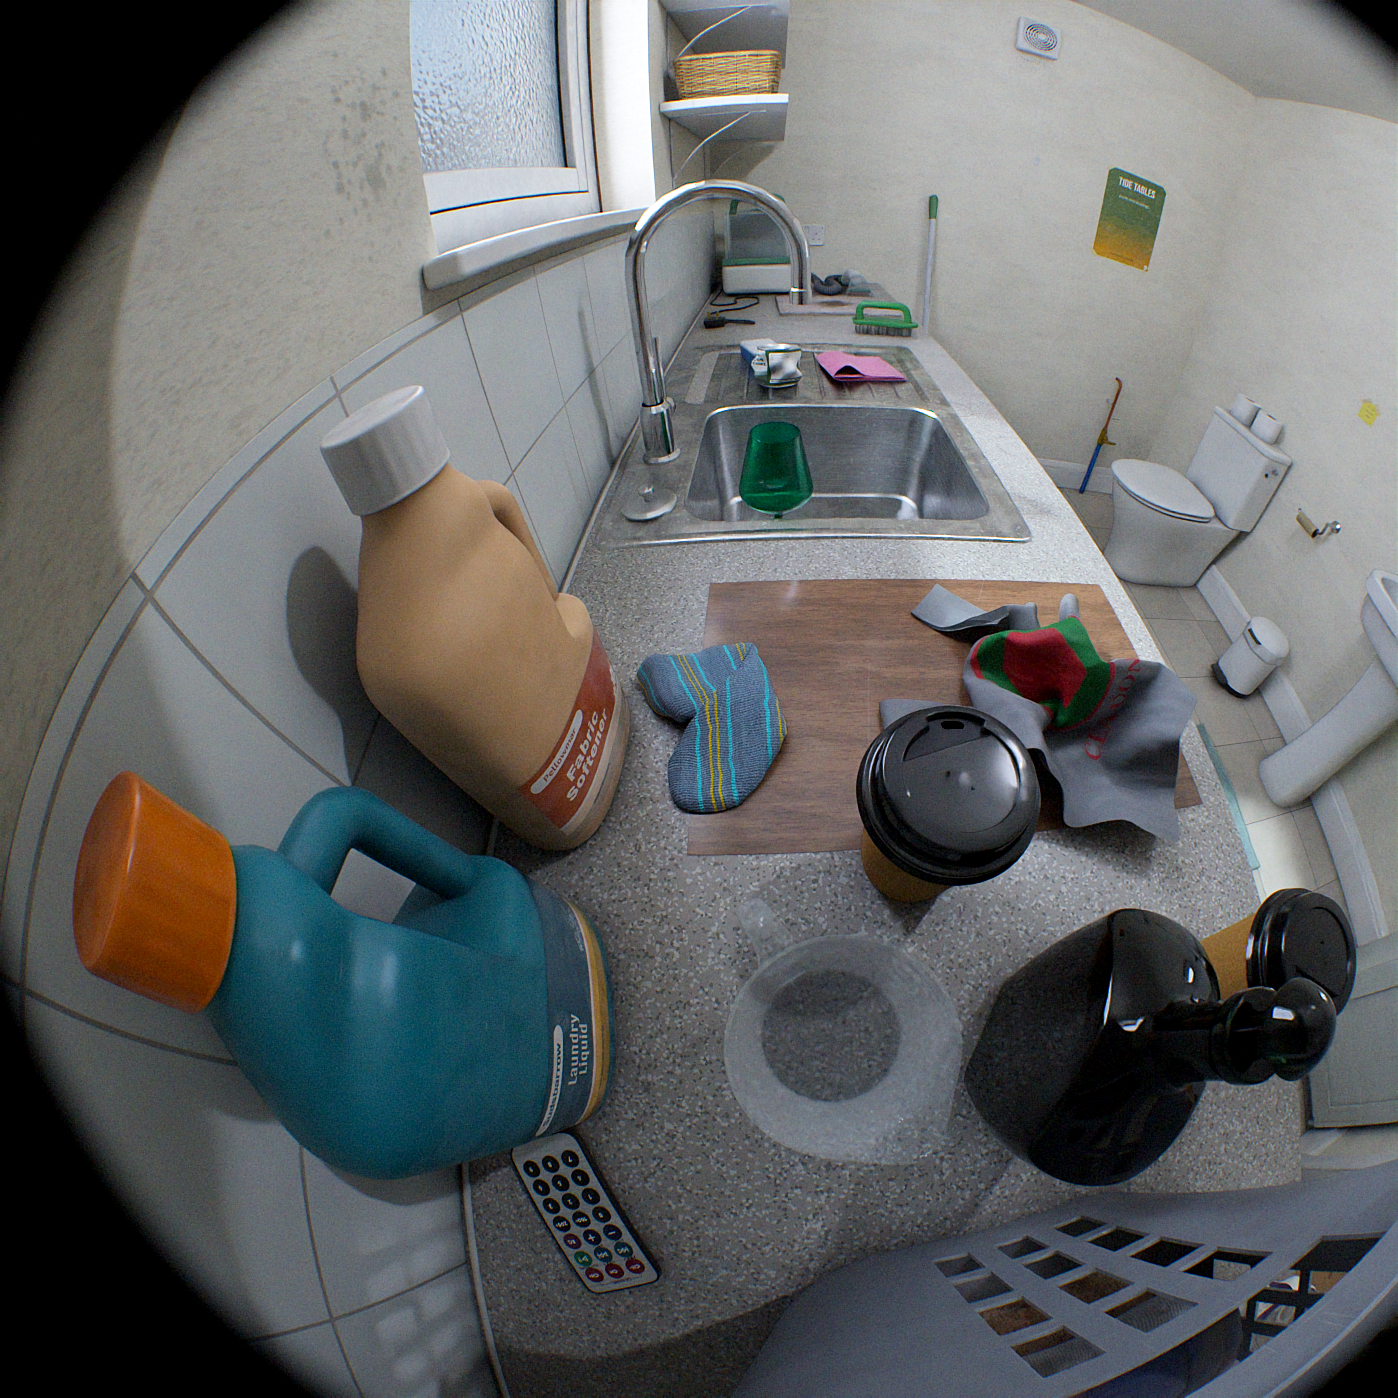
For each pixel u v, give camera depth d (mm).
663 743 378
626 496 575
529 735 236
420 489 156
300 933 75
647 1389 90
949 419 731
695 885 316
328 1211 71
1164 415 1958
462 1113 103
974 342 1761
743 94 546
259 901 68
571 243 396
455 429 275
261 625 135
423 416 143
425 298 209
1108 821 344
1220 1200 101
